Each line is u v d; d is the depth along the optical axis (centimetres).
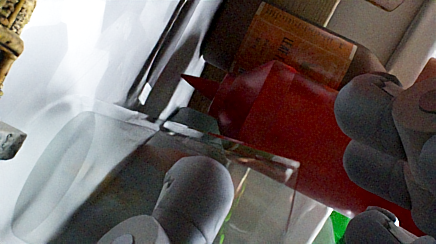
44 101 12.1
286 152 27.8
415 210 9.6
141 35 18.0
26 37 9.7
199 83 31.1
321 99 28.3
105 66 15.6
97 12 12.7
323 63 34.5
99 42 14.0
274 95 27.6
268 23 34.7
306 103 27.8
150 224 8.5
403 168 9.6
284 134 27.5
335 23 45.9
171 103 34.7
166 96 30.9
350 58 34.5
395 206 27.4
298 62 34.7
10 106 10.5
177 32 21.3
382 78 9.0
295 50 34.6
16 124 11.2
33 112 11.8
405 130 7.3
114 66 16.6
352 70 34.4
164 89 28.8
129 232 8.7
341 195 28.2
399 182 9.7
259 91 27.6
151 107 27.5
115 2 13.7
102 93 16.7
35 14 9.6
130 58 18.1
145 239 8.2
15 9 6.9
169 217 8.8
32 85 11.0
